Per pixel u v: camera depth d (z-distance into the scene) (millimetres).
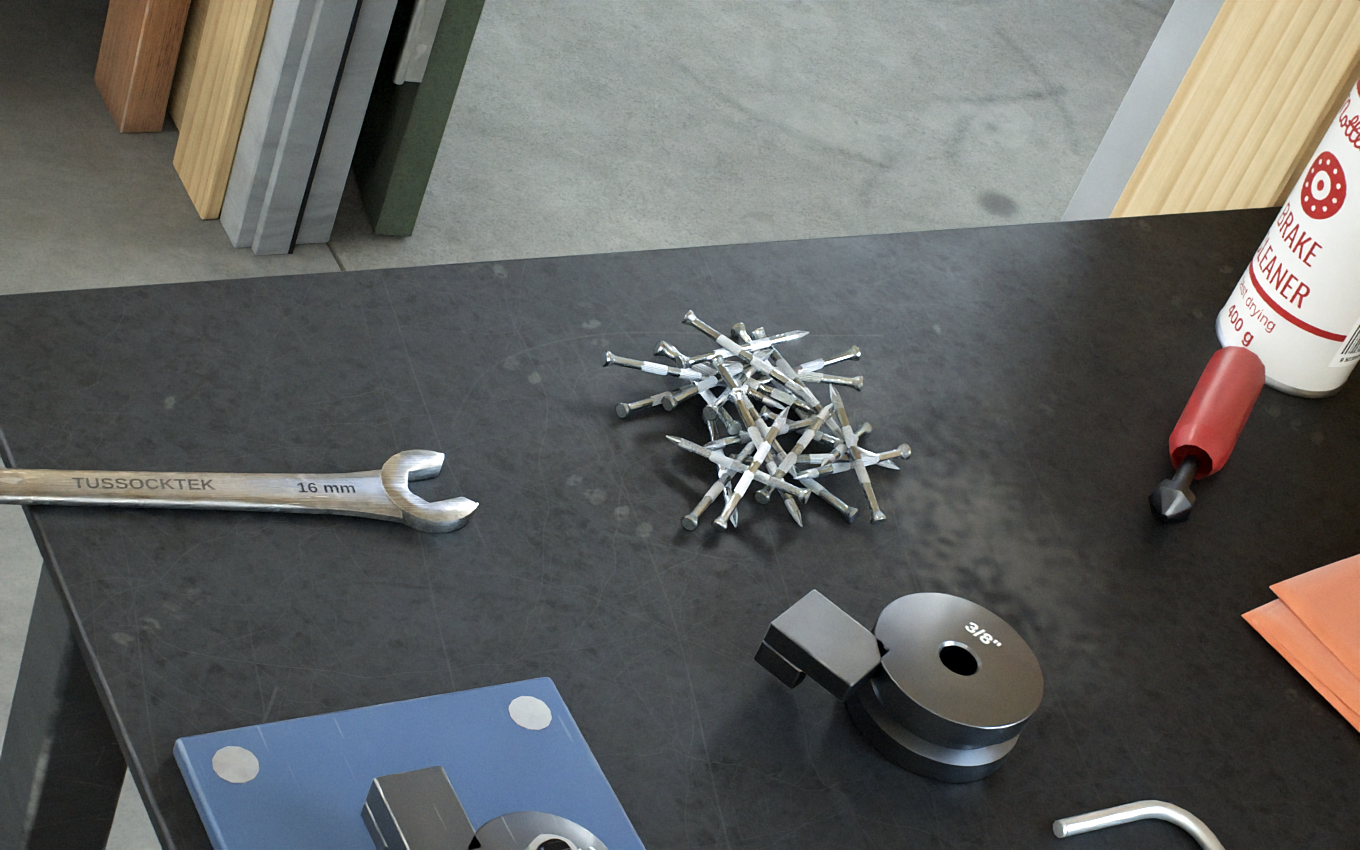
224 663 827
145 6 2455
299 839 773
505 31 2910
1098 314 1138
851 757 883
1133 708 947
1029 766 907
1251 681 980
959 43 3214
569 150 2771
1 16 2636
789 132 2935
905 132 3013
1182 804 916
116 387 908
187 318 948
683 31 3030
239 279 974
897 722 885
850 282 1097
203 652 828
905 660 883
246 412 920
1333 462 1108
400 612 869
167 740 796
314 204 2475
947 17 3255
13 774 1035
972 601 965
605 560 919
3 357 902
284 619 850
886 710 887
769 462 973
